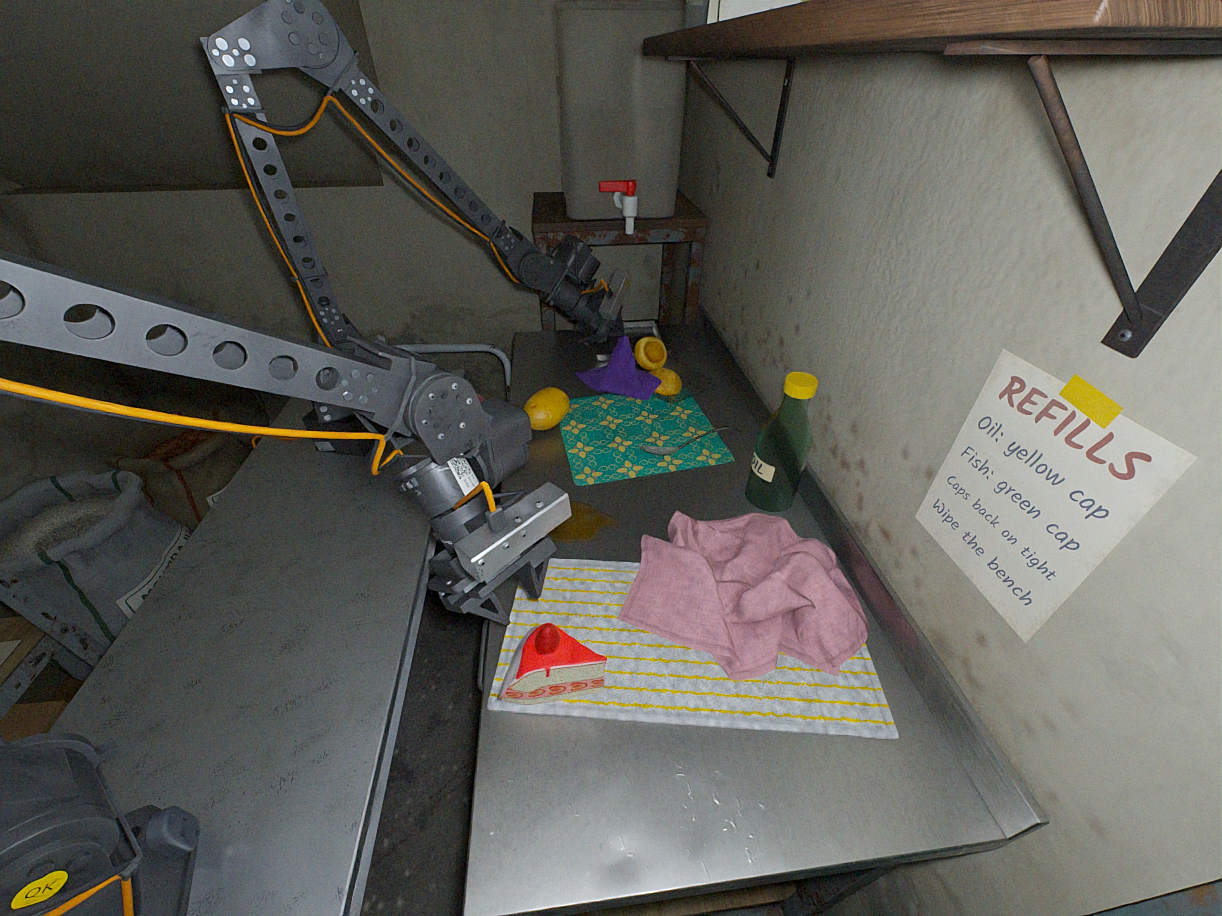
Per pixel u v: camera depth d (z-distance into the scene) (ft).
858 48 1.130
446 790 3.760
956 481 1.479
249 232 4.332
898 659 1.761
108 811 0.985
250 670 1.715
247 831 1.356
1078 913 1.213
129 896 1.014
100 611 3.578
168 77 3.079
